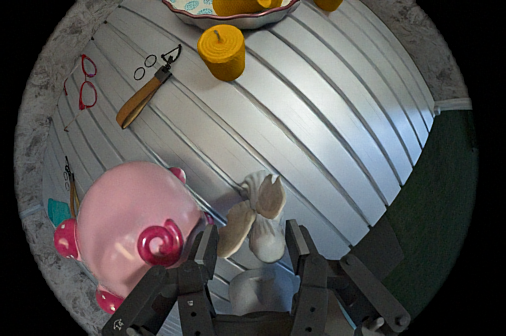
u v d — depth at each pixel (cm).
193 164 22.5
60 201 25.2
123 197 9.6
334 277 6.1
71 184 23.3
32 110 12.3
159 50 20.3
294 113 21.2
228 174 22.6
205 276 7.7
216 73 17.9
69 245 8.2
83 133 23.2
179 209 12.6
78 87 22.0
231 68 16.7
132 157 22.7
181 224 11.9
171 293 6.4
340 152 21.7
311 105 21.7
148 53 20.3
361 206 22.7
